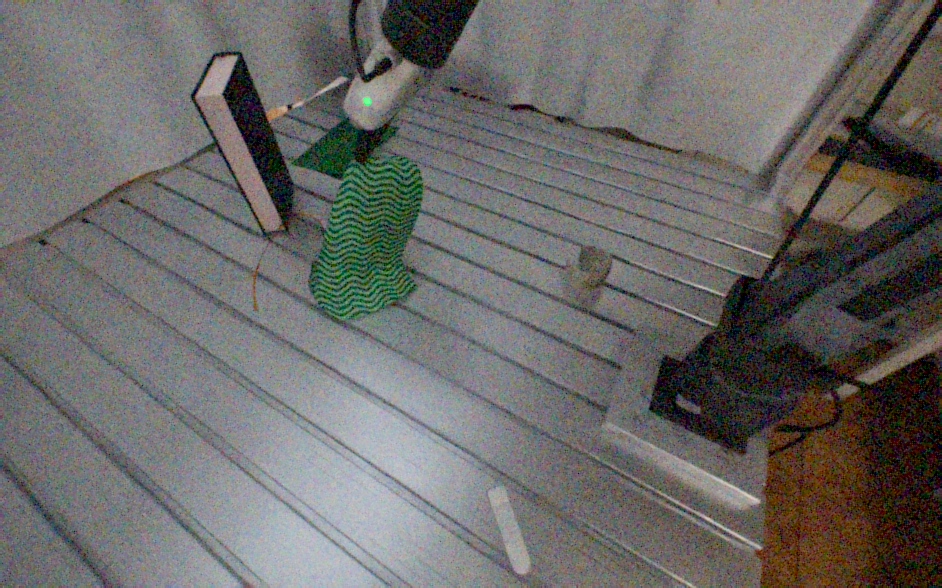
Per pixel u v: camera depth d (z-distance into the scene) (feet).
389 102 0.958
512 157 2.476
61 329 1.581
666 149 5.042
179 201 2.136
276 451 1.282
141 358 1.500
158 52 2.097
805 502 3.810
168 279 1.765
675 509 1.222
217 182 2.322
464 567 1.086
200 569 1.074
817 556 3.523
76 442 1.292
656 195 2.233
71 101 1.922
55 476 1.223
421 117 2.809
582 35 2.438
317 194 2.202
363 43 3.105
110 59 1.929
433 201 2.168
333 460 1.266
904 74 3.515
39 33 1.739
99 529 1.132
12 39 1.674
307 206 2.123
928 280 0.696
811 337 0.847
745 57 2.112
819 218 3.392
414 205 1.557
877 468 4.027
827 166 3.045
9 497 1.183
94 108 2.003
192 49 2.218
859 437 4.235
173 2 2.056
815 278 0.867
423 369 1.529
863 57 1.770
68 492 1.194
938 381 4.414
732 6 1.968
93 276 1.822
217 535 1.127
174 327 1.595
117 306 1.661
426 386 1.440
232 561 1.119
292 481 1.223
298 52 2.755
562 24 2.434
